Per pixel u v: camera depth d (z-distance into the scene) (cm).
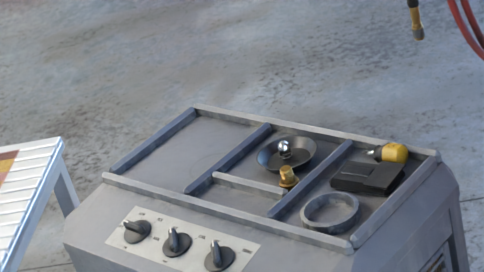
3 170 196.0
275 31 453.0
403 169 158.2
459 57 387.4
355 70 399.6
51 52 500.9
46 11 558.7
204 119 190.1
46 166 194.1
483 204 300.8
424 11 432.5
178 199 164.3
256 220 153.0
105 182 177.7
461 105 355.2
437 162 157.0
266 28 458.6
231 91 410.8
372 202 152.4
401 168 154.2
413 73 385.3
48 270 328.6
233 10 488.0
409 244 147.8
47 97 452.9
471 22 205.3
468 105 354.0
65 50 498.3
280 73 414.1
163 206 166.9
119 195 173.8
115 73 456.9
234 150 172.9
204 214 161.3
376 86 383.5
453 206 156.6
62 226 351.0
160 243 160.1
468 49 391.4
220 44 455.7
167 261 156.3
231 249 152.0
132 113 416.1
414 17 206.6
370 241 144.5
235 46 449.5
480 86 363.6
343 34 432.2
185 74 436.7
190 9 503.7
